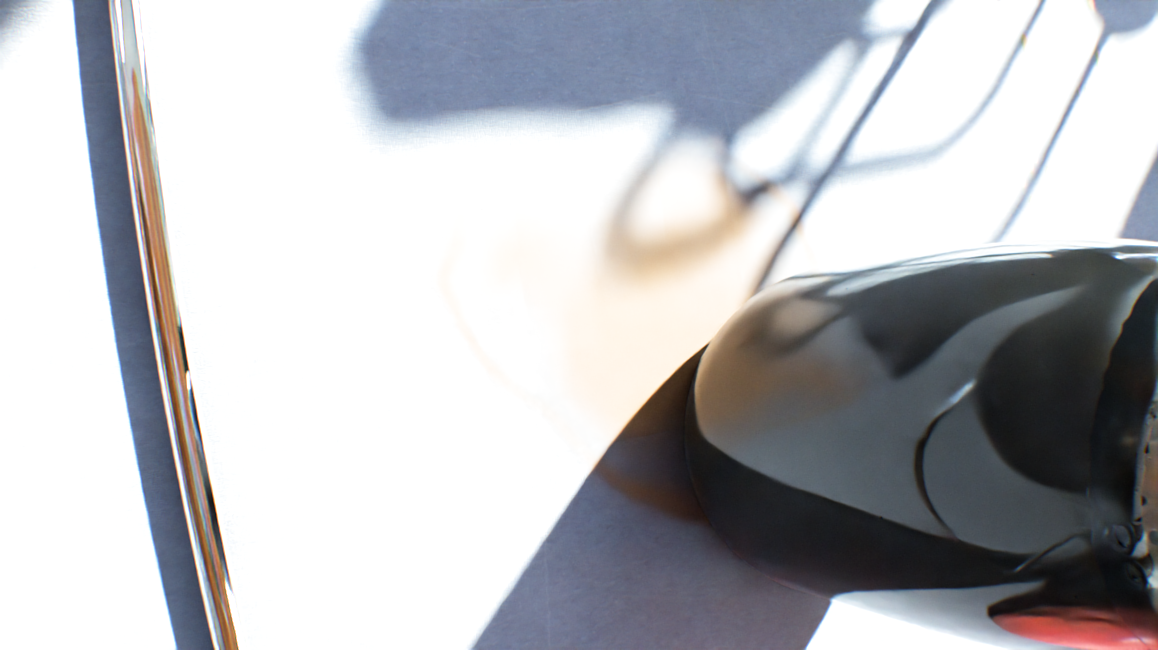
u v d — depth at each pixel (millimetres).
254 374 176
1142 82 263
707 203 209
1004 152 241
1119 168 257
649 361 203
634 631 201
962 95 237
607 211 202
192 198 173
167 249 166
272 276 178
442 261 189
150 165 165
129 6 164
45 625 161
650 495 202
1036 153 245
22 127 163
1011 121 243
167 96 172
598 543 199
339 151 183
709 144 211
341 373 182
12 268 162
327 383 181
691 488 206
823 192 221
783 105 218
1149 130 263
